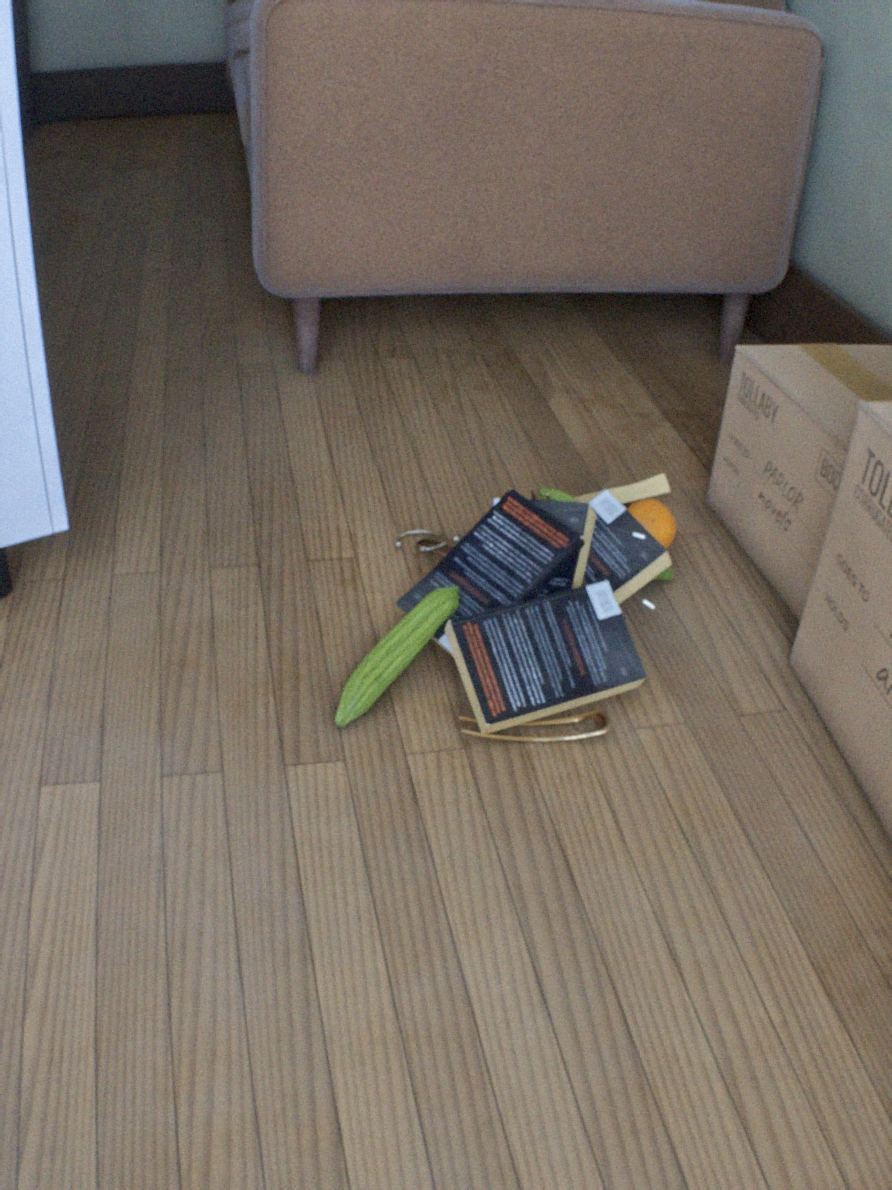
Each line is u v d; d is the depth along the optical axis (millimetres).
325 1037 779
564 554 1129
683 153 1557
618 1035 791
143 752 1013
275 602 1217
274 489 1415
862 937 871
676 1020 803
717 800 1001
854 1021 801
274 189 1487
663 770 1032
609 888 911
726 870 931
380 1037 782
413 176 1509
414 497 1416
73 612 1182
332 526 1350
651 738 1068
